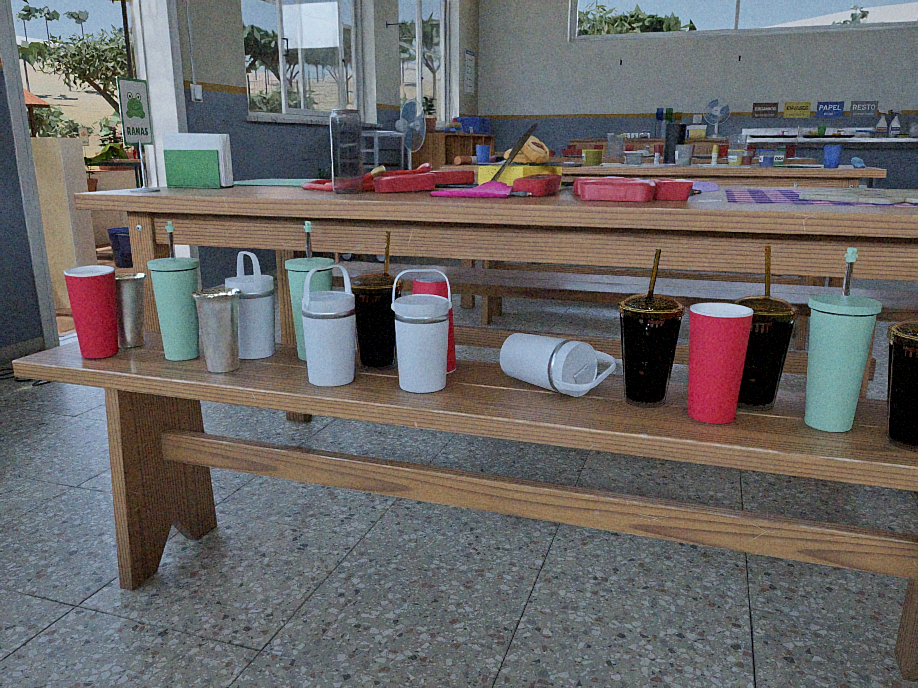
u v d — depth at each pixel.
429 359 1.202
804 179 3.311
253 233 1.564
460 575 1.512
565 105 8.208
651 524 1.207
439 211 1.359
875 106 7.284
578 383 1.190
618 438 1.057
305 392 1.223
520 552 1.598
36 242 3.048
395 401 1.180
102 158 5.676
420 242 1.450
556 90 8.199
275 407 1.236
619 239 1.328
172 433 1.491
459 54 7.767
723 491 1.878
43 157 3.776
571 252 1.361
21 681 1.214
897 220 1.131
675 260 1.307
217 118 4.102
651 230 1.307
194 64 3.876
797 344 3.169
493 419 1.113
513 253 1.396
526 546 1.621
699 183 1.718
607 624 1.358
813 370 1.050
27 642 1.309
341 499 1.836
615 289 2.091
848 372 1.022
